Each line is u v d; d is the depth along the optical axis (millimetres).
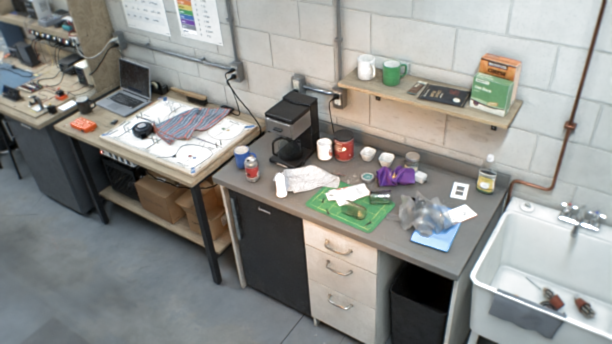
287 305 3130
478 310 2183
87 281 3389
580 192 2279
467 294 2446
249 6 2783
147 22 3337
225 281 3312
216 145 2928
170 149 2959
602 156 2137
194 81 3395
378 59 2502
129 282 3358
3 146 4635
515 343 2175
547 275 2447
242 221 2856
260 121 3168
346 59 2610
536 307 1970
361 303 2587
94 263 3514
